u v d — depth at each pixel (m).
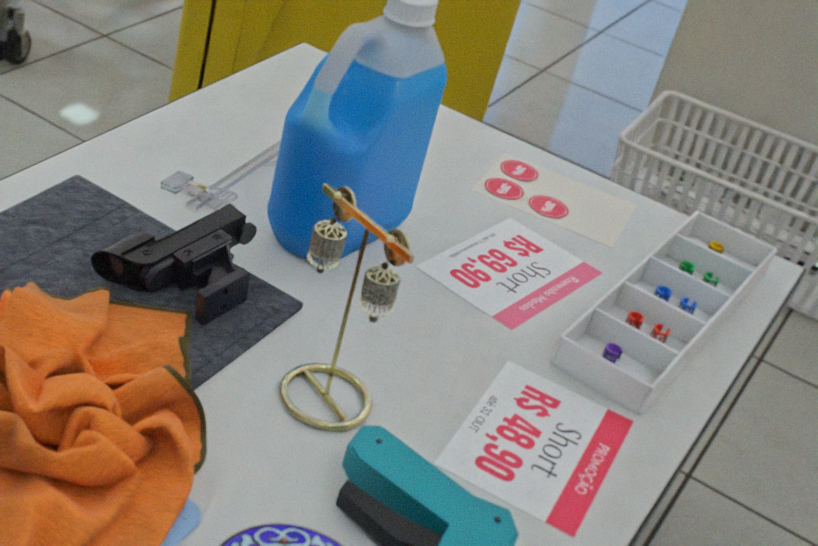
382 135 0.960
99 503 0.739
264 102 1.258
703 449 1.882
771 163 2.489
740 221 2.251
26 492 0.733
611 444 0.878
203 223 0.967
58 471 0.734
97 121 2.466
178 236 0.950
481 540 0.744
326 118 0.946
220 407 0.848
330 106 0.972
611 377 0.918
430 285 1.018
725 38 2.490
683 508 1.759
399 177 1.018
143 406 0.804
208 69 2.113
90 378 0.783
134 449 0.766
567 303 1.027
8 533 0.705
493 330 0.977
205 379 0.866
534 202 1.163
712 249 1.120
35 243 0.974
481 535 0.747
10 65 2.617
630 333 0.962
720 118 2.521
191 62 2.111
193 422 0.825
